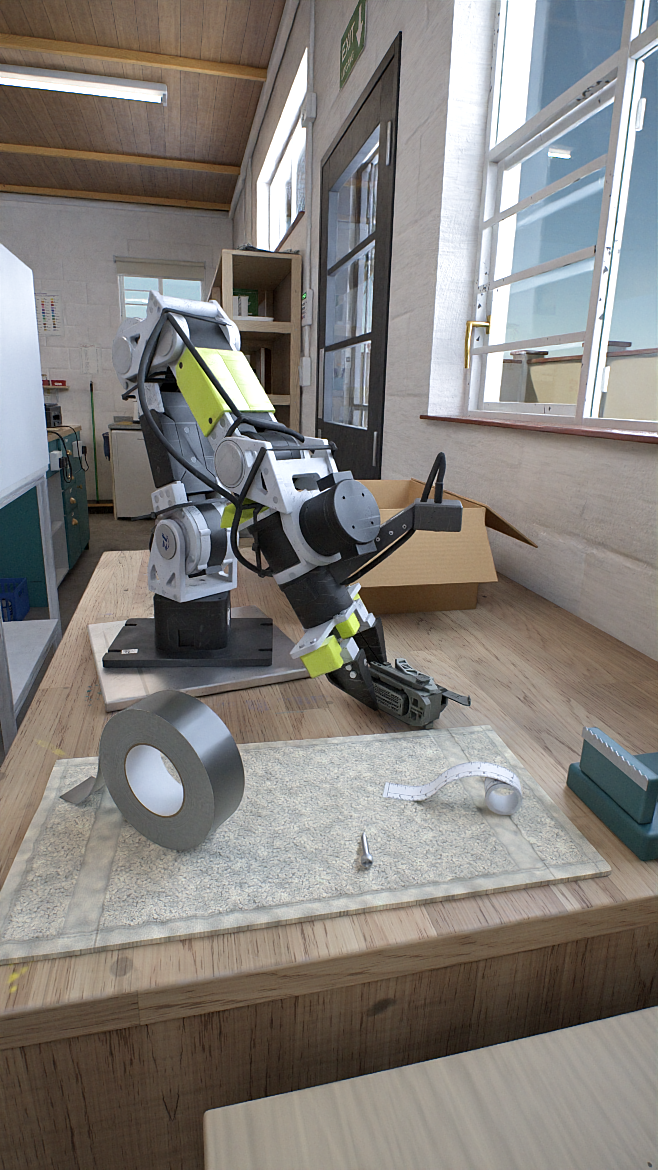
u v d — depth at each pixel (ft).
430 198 4.506
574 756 1.741
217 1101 1.157
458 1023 1.249
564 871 1.291
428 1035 1.238
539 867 1.301
